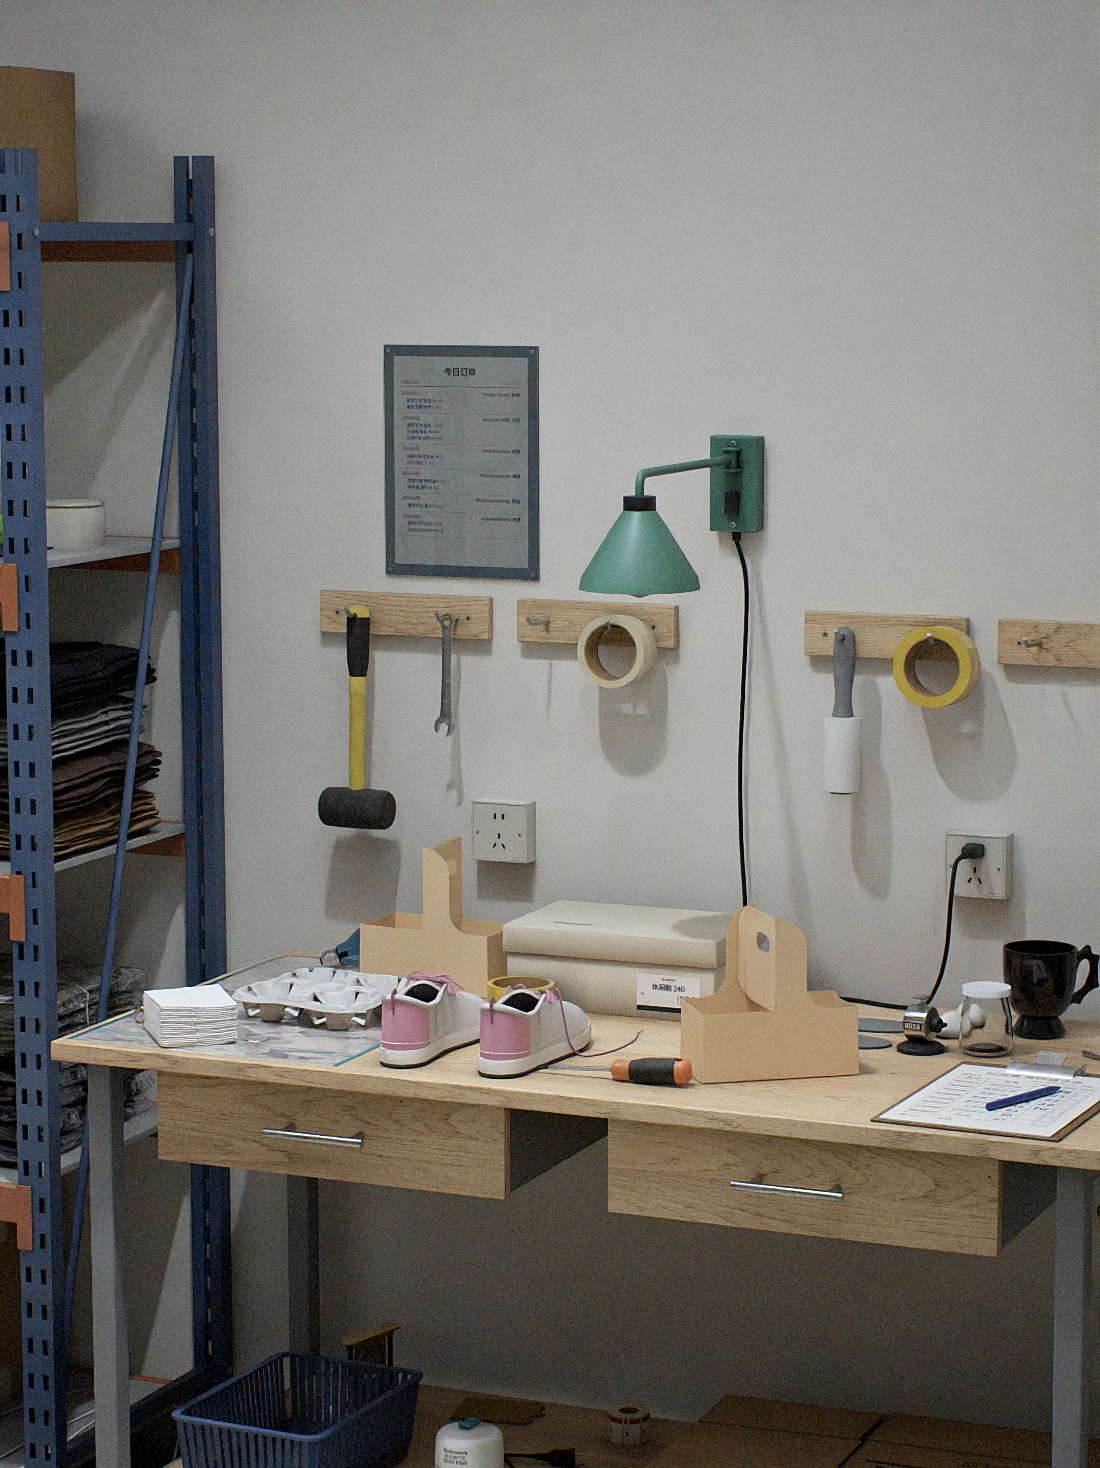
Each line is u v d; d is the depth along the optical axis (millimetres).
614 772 4953
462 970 4855
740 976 4443
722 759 4884
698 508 4851
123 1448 4693
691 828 4916
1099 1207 4142
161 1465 5331
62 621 5288
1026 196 4610
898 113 4666
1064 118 4577
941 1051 4508
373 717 5096
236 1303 5317
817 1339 4938
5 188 4630
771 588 4823
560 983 4760
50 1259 4816
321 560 5098
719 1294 4990
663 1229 5013
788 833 4859
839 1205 4215
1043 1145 4059
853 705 4797
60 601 5285
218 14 5053
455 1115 4410
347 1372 5254
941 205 4658
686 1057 4414
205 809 5171
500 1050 4374
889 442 4728
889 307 4704
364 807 5020
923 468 4714
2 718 4874
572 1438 4910
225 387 5126
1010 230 4624
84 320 5207
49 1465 4860
